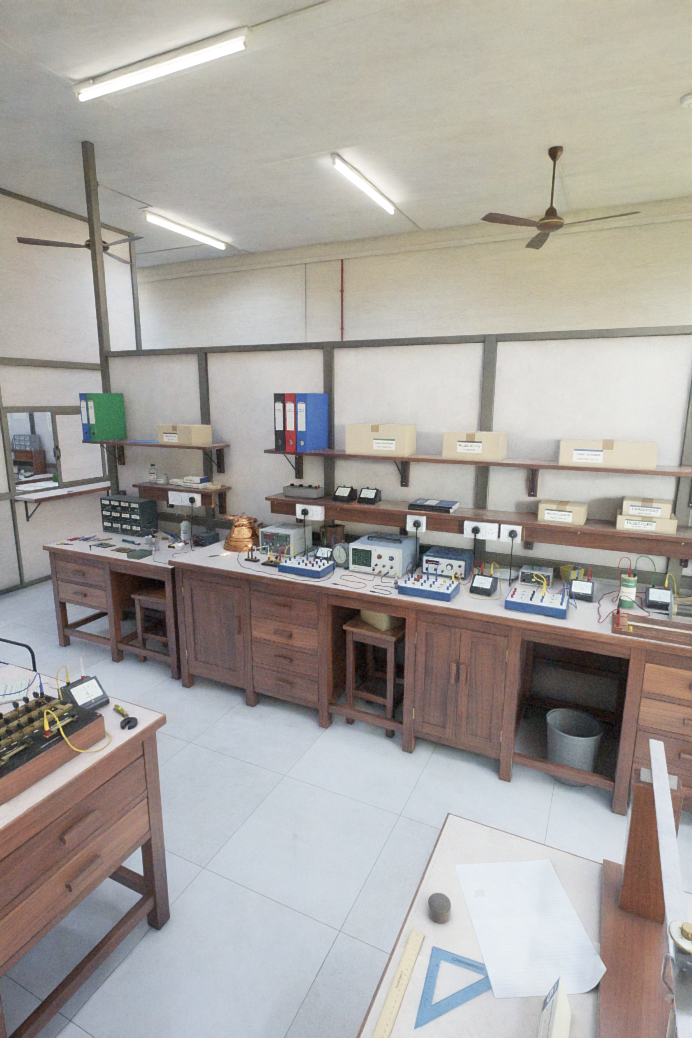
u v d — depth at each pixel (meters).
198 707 3.274
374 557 3.032
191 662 3.435
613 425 2.790
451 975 0.986
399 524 3.155
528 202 5.064
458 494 3.207
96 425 3.964
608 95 3.274
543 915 1.099
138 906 1.834
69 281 5.466
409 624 2.719
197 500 3.727
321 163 4.243
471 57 2.916
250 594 3.126
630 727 2.351
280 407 3.266
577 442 2.641
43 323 5.262
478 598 2.695
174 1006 1.666
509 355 2.944
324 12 2.580
